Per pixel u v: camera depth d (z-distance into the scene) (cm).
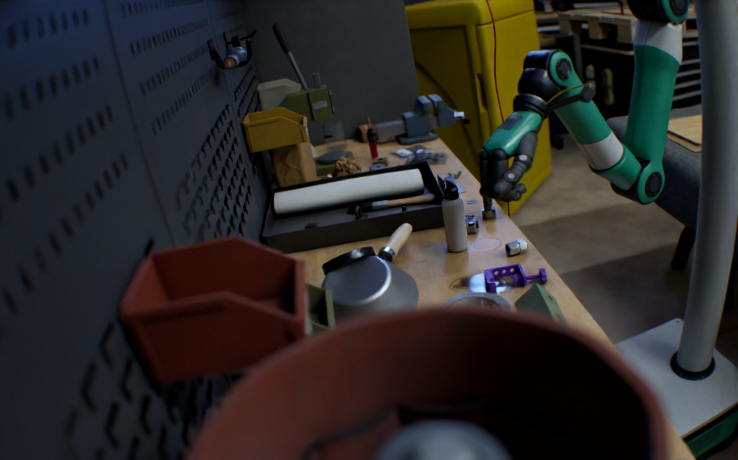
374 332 35.3
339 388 35.8
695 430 129.0
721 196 119.3
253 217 120.2
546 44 382.6
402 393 37.6
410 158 161.5
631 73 326.8
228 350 43.5
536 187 357.7
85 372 34.1
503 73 299.2
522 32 316.6
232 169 106.7
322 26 176.8
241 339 43.2
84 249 38.4
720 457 144.3
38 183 32.7
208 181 81.9
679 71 328.9
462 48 291.1
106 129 46.6
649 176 107.5
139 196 52.8
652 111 103.9
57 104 36.9
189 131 78.0
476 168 326.0
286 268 52.3
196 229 72.1
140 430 40.2
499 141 88.1
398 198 139.3
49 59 35.8
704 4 100.0
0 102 28.3
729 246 125.1
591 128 98.5
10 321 26.4
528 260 103.1
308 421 35.1
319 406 35.4
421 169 147.0
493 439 38.2
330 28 177.4
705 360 142.7
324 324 81.7
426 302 96.7
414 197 134.4
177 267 51.0
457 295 89.0
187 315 41.7
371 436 37.4
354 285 90.9
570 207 327.9
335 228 120.4
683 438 128.6
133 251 48.4
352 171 150.8
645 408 24.3
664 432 22.3
